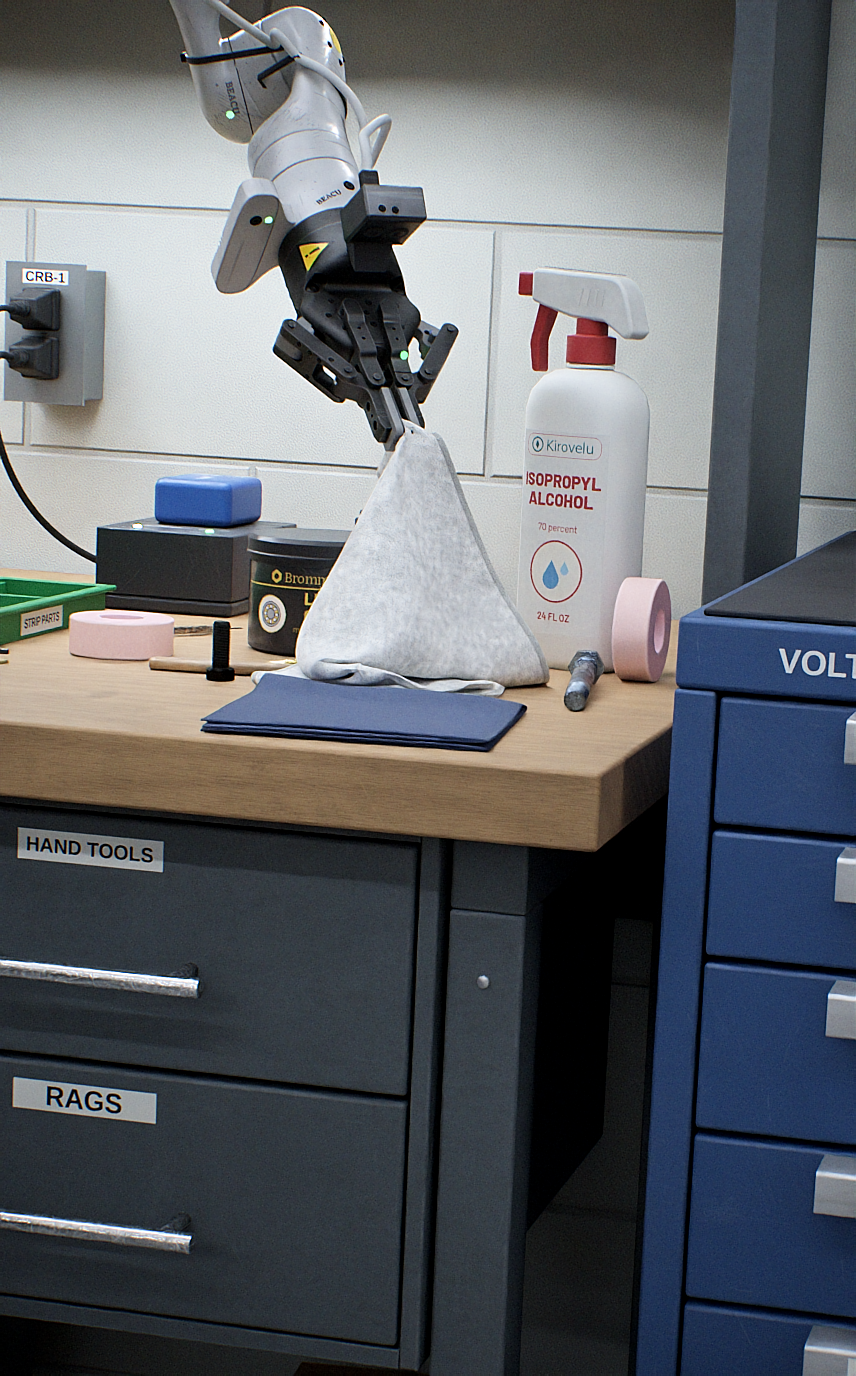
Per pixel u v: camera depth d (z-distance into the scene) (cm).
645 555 227.9
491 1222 161.7
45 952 164.3
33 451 238.4
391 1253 162.2
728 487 197.1
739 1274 159.3
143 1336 248.2
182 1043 163.2
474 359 228.7
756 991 156.7
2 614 188.2
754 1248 158.9
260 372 232.9
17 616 192.0
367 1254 162.6
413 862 158.5
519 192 225.9
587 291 189.7
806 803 154.5
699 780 155.5
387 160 227.9
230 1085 163.0
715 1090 158.0
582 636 190.8
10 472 220.5
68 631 199.0
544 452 190.7
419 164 227.3
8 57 233.8
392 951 159.5
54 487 238.4
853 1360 154.9
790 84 199.2
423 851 158.5
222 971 162.0
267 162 188.2
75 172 233.9
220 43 194.0
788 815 154.8
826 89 219.3
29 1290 167.8
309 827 159.8
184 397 234.7
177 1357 247.8
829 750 153.7
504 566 230.7
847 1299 158.1
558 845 152.2
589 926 199.7
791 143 201.9
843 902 154.8
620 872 223.3
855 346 221.7
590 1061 204.1
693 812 155.9
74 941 163.8
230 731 157.8
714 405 196.5
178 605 212.3
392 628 173.7
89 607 204.2
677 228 223.4
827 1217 157.6
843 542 204.7
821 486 223.9
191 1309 165.6
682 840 156.2
